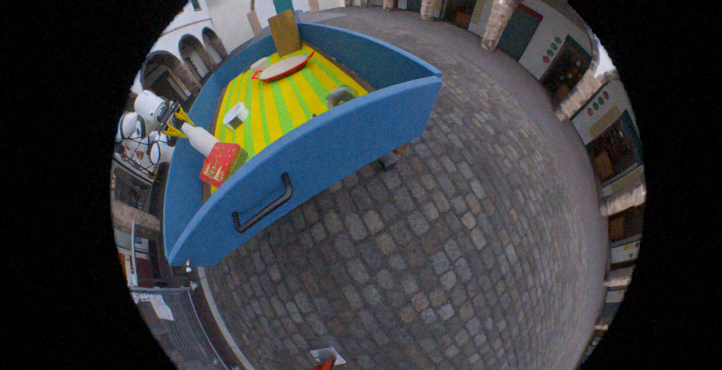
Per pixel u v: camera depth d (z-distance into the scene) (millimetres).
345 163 280
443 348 622
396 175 1016
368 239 885
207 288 633
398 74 297
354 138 231
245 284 728
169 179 152
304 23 492
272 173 181
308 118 384
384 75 343
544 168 1094
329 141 204
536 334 485
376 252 860
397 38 1959
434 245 870
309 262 827
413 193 975
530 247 835
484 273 801
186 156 244
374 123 226
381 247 867
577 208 932
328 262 834
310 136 174
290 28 436
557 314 493
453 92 1353
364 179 1002
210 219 142
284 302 725
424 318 717
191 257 141
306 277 793
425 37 2099
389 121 242
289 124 379
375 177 1009
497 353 516
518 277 759
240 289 706
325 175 273
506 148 1134
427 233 898
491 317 676
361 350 635
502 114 1307
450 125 1180
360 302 757
